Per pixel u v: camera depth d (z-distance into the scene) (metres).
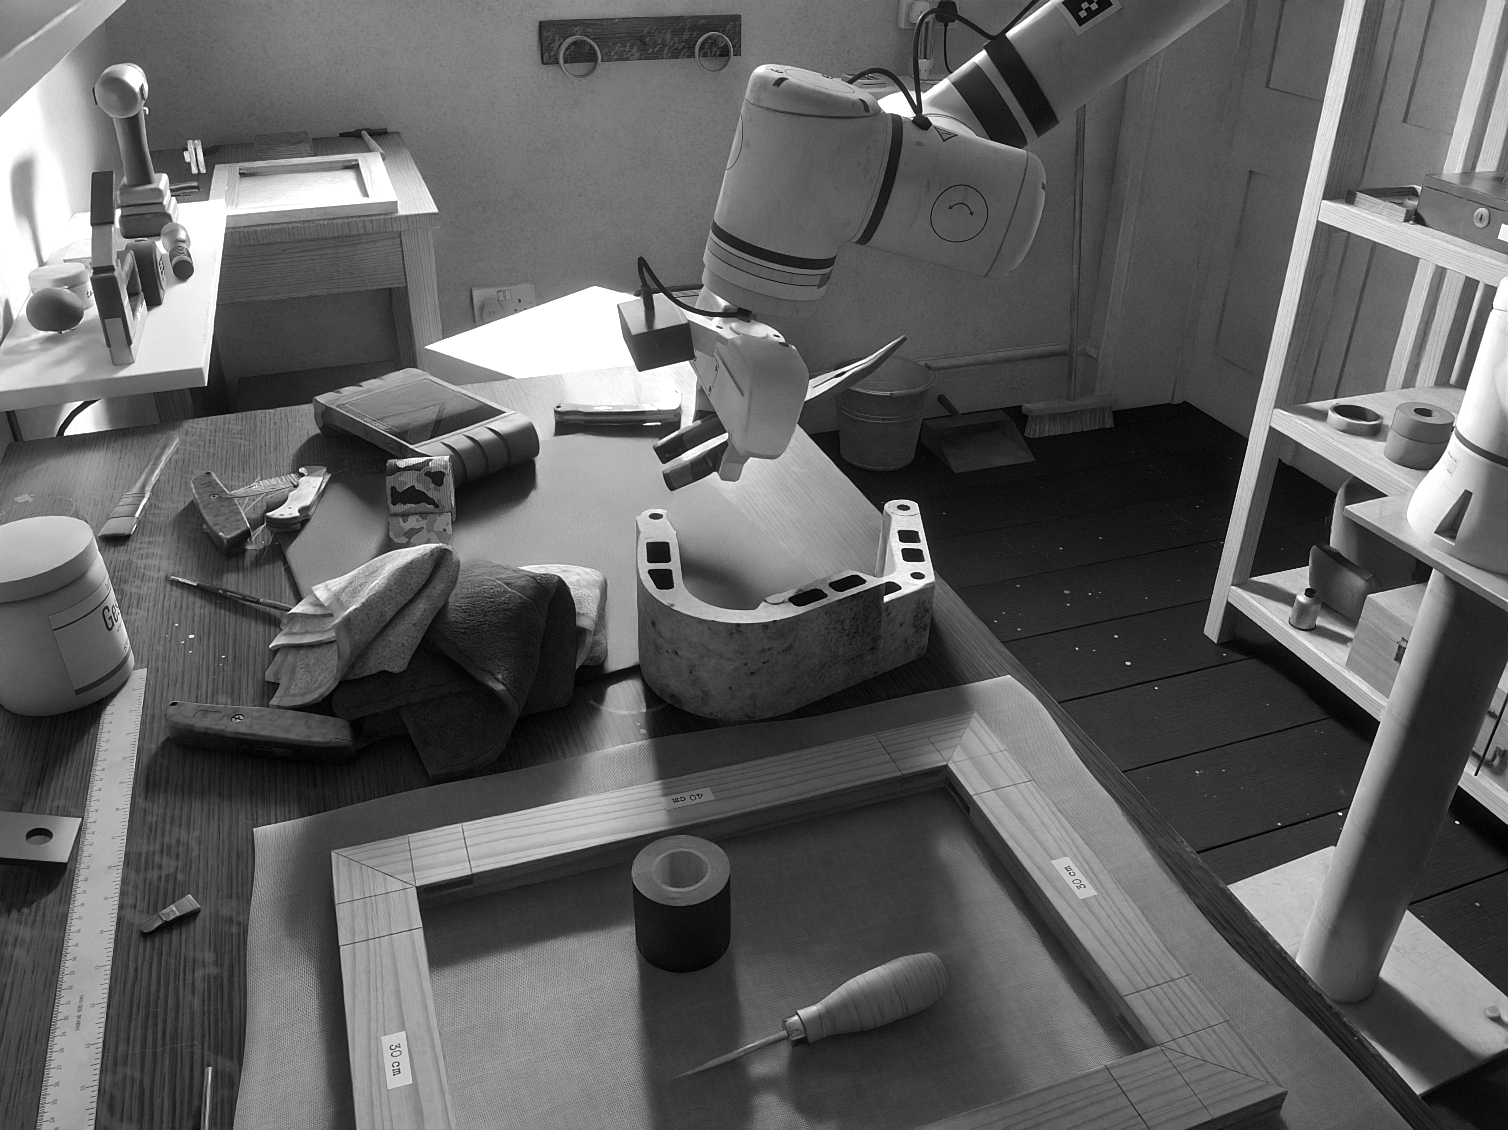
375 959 0.595
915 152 0.872
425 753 0.754
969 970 0.617
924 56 2.821
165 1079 0.553
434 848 0.664
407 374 1.211
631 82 2.711
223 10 2.369
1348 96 1.901
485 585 0.815
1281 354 2.135
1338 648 2.183
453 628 0.787
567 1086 0.553
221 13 2.370
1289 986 0.608
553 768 0.751
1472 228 1.773
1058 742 0.778
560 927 0.639
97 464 1.116
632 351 0.937
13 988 0.595
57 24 0.669
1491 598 1.222
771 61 2.793
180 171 2.255
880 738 0.752
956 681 0.836
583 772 0.748
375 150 2.334
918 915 0.649
